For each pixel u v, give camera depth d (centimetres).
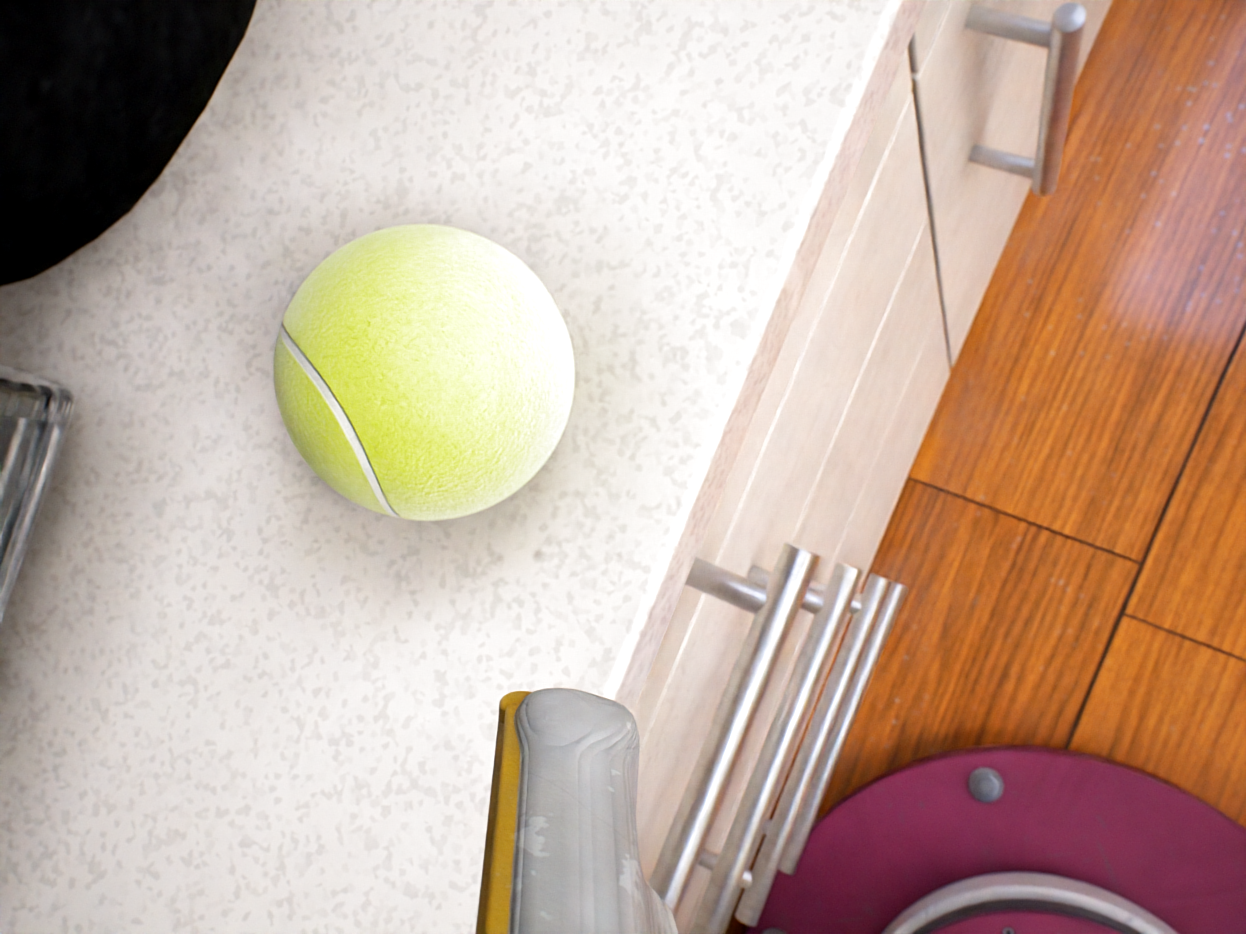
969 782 105.5
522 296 27.6
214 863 33.3
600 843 10.4
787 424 51.7
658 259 31.8
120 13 31.2
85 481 35.5
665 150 32.0
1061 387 111.5
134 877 33.8
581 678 31.2
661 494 31.1
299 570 33.5
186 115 35.1
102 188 34.3
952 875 105.3
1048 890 98.5
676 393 31.3
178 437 34.9
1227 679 105.9
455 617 32.2
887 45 31.4
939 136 58.2
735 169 31.5
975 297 100.4
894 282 62.5
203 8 33.8
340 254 27.9
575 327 32.2
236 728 33.5
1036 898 98.6
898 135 49.9
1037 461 111.4
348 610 33.0
